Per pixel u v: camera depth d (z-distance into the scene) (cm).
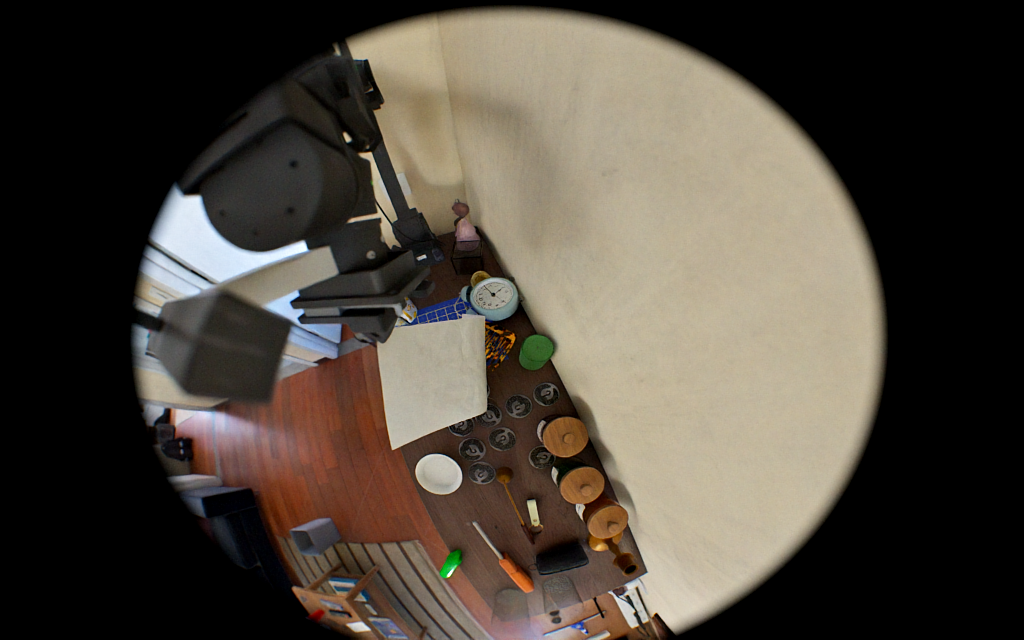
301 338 94.6
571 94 7.5
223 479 66.7
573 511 30.9
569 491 25.8
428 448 36.7
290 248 86.3
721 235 6.3
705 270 8.0
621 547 25.8
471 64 11.8
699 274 8.5
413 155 38.8
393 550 71.4
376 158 27.1
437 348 26.4
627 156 8.2
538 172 17.6
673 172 6.6
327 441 100.7
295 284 7.3
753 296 5.9
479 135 24.9
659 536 17.4
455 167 47.2
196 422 84.1
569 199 15.9
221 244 38.6
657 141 6.0
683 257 9.0
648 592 21.2
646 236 10.8
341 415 109.0
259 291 5.4
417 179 46.7
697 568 8.7
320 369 121.8
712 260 7.4
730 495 7.7
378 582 56.3
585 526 29.1
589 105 7.3
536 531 29.1
